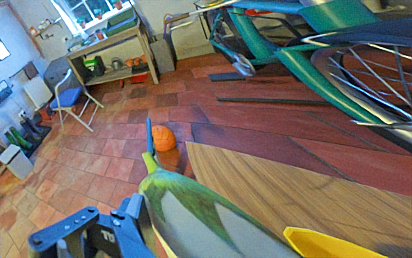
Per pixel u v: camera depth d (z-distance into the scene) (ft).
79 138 5.726
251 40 2.618
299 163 2.176
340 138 2.289
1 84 8.315
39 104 9.429
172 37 4.920
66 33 8.981
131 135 4.111
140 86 5.758
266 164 0.758
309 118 2.491
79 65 8.720
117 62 7.010
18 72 8.957
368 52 3.046
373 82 2.692
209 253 0.216
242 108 2.808
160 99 4.327
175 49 5.037
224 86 3.287
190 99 3.478
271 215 0.665
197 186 0.260
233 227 0.224
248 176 0.742
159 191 0.273
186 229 0.232
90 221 0.230
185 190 0.255
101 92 7.625
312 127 2.409
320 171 2.110
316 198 0.679
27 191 4.733
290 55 1.788
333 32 1.678
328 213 0.656
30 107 9.479
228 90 3.176
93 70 7.883
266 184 0.717
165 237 0.249
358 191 0.682
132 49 6.626
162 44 4.729
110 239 0.216
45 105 8.744
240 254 0.210
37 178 5.089
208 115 2.937
